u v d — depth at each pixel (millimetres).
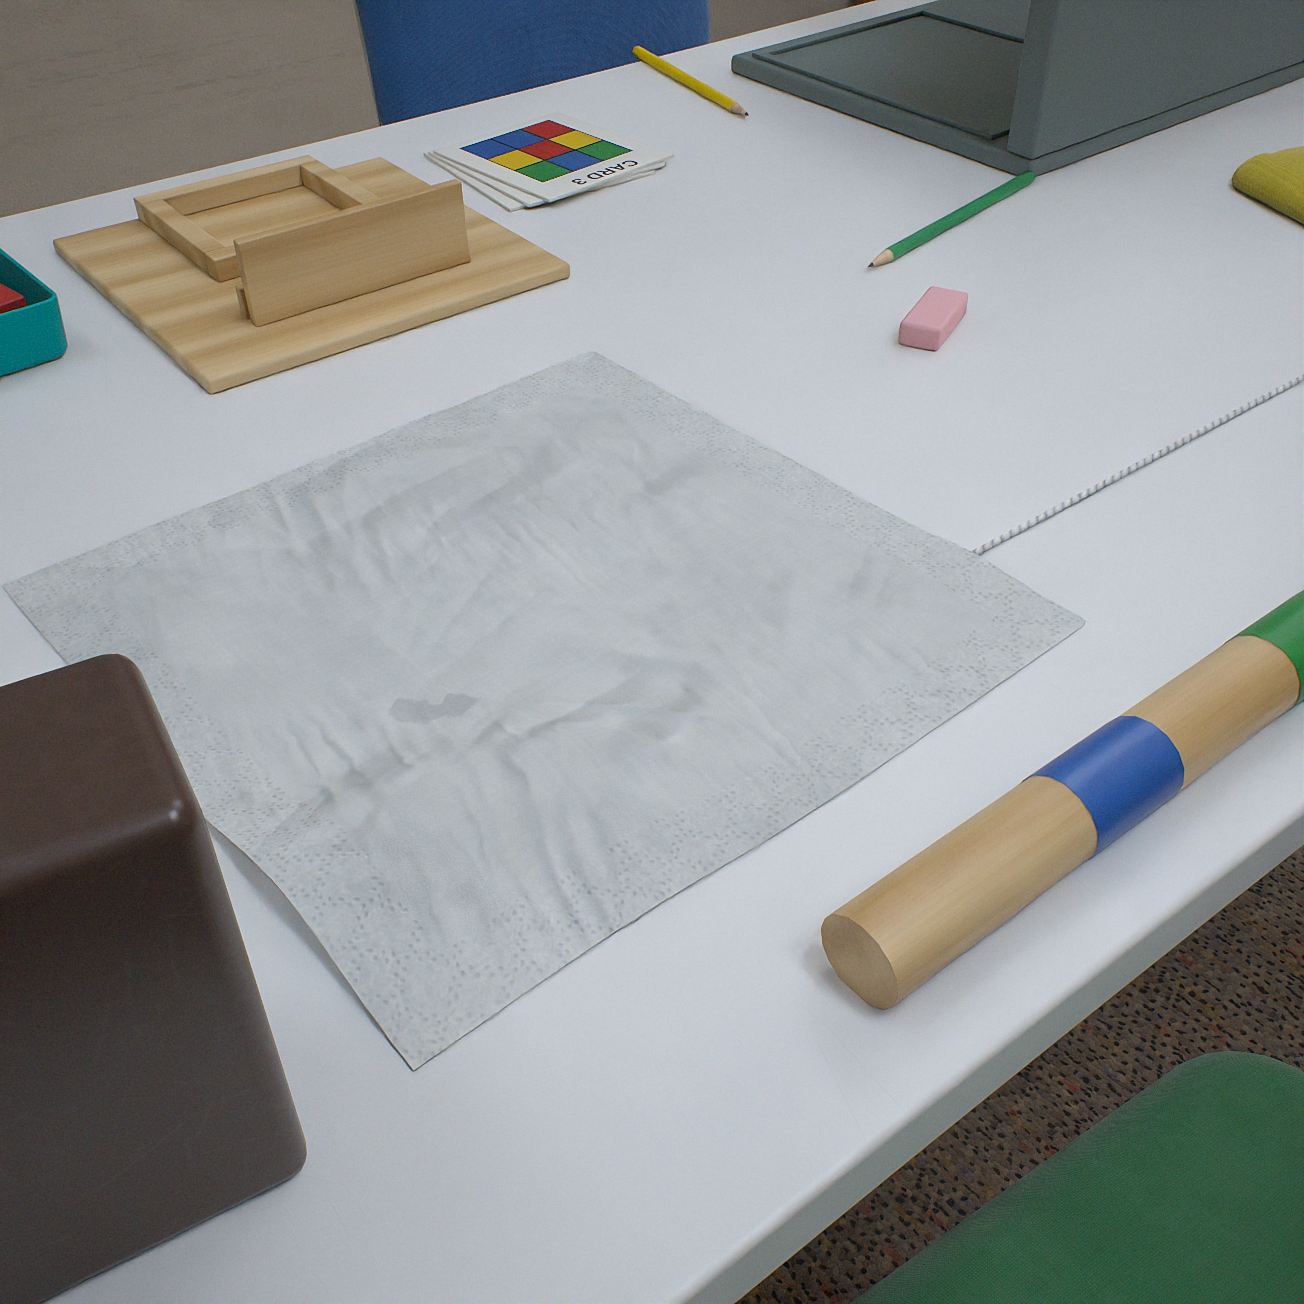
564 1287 305
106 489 562
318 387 627
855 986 363
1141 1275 571
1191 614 487
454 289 687
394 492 556
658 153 833
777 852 403
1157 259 717
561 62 1350
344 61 2555
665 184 812
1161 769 397
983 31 989
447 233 695
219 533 534
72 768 256
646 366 638
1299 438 577
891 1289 579
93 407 615
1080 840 380
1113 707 450
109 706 269
